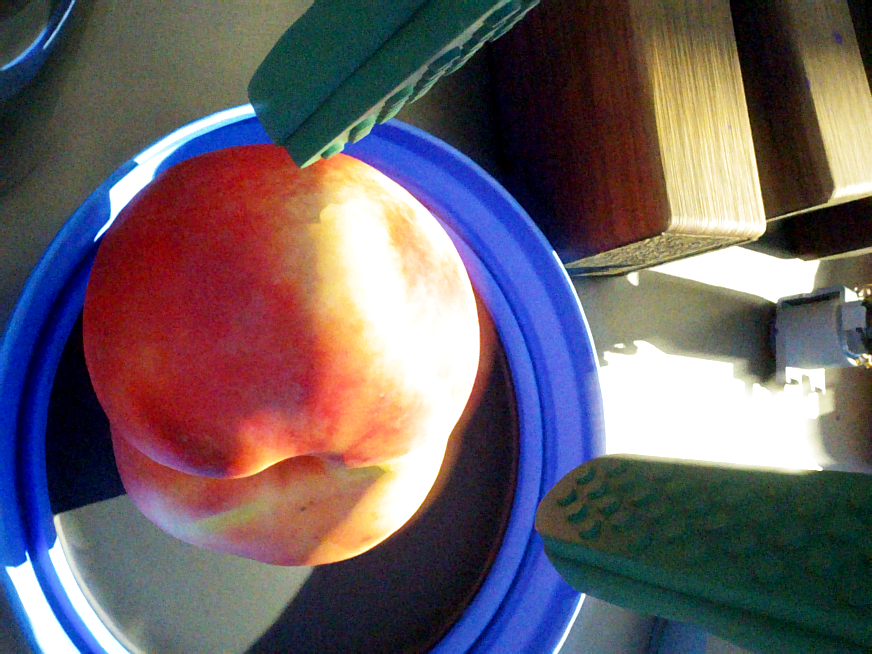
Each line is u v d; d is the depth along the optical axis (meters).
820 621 0.063
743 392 0.350
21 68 0.194
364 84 0.065
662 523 0.083
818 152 0.286
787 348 0.358
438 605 0.236
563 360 0.259
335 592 0.216
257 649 0.202
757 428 0.351
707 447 0.328
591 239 0.247
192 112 0.218
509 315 0.260
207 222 0.129
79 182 0.197
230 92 0.226
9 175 0.188
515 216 0.243
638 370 0.311
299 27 0.069
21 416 0.173
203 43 0.224
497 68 0.283
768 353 0.366
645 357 0.314
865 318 0.331
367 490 0.151
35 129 0.193
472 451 0.252
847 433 0.396
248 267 0.125
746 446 0.344
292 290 0.124
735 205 0.245
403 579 0.229
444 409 0.144
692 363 0.332
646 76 0.230
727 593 0.071
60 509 0.181
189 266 0.125
